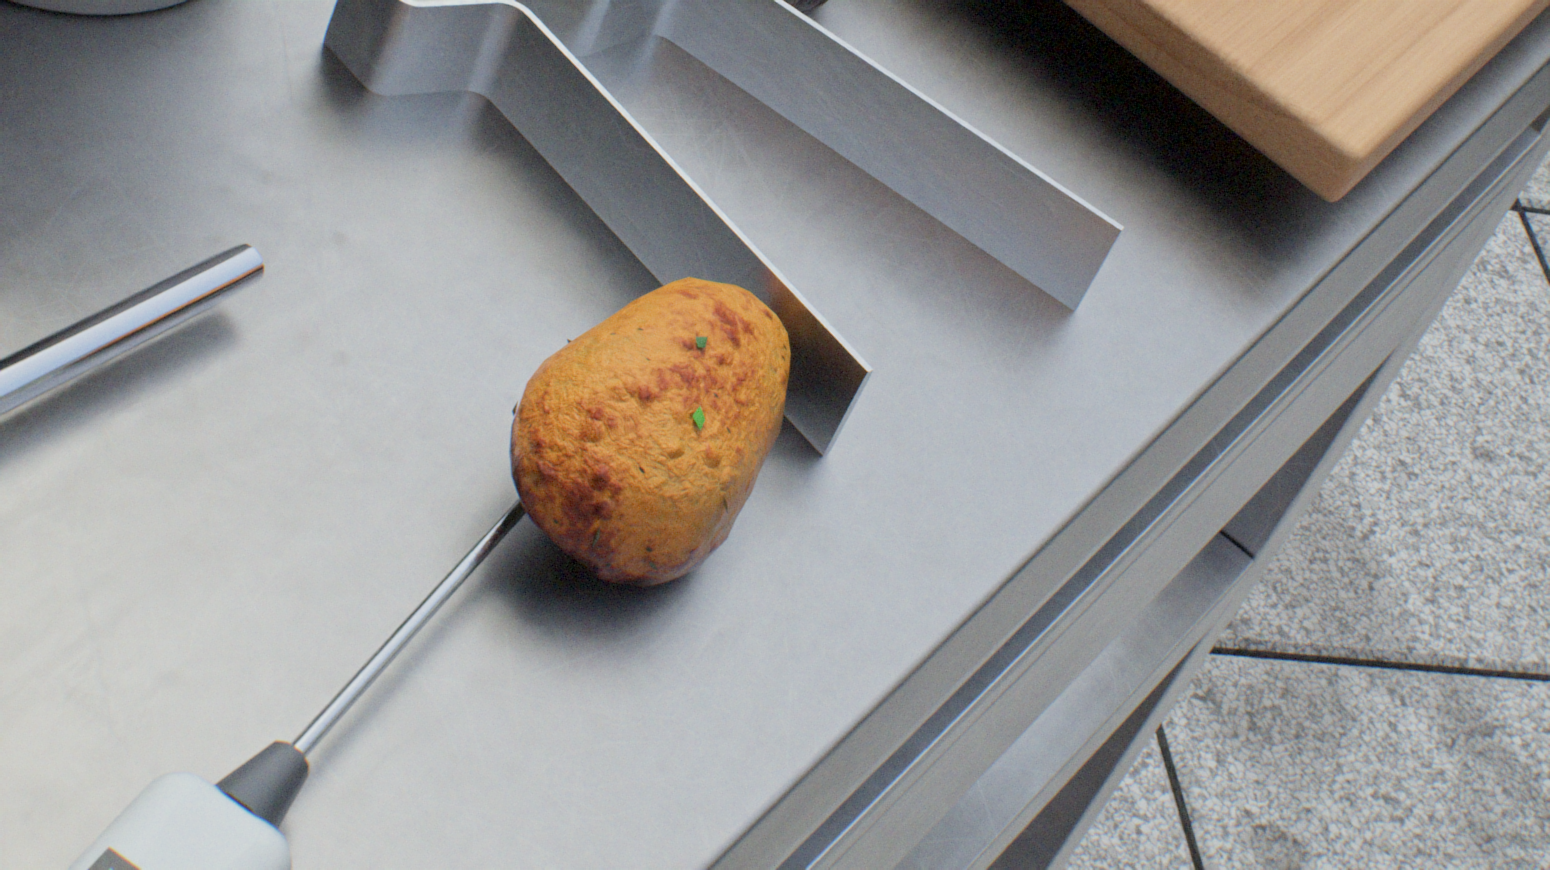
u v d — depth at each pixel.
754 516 0.616
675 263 0.647
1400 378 2.128
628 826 0.556
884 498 0.631
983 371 0.666
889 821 0.776
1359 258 0.755
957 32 0.742
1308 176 0.722
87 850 0.502
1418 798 1.871
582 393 0.578
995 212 0.686
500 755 0.557
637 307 0.597
